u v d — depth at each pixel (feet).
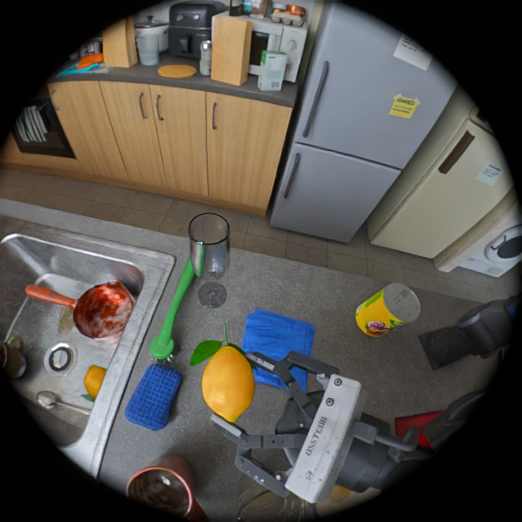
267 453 1.120
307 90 3.275
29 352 1.649
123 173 5.328
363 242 5.967
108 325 1.859
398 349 1.500
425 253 5.625
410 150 3.485
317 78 2.947
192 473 0.954
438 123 3.789
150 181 5.411
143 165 5.038
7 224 1.642
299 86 4.817
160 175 5.206
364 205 4.606
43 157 5.225
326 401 0.560
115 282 1.848
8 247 1.620
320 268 1.779
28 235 1.617
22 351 1.580
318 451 0.488
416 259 5.891
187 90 3.570
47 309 1.862
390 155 3.639
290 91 3.537
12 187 5.639
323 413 0.544
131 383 1.222
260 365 0.871
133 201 5.805
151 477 0.975
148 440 1.086
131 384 1.219
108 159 5.034
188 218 5.710
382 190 4.229
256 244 5.530
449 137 3.469
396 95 2.884
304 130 3.456
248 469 0.667
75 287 2.006
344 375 1.379
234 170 4.759
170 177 5.208
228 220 5.826
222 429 0.769
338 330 1.531
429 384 1.387
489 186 3.723
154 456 1.049
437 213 4.553
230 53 3.101
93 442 1.026
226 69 3.295
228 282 1.626
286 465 1.095
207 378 0.802
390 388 1.358
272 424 1.199
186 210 5.840
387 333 1.555
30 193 5.587
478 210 4.223
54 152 5.050
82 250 1.612
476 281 5.765
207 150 4.476
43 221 1.710
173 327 1.419
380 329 1.418
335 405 0.542
